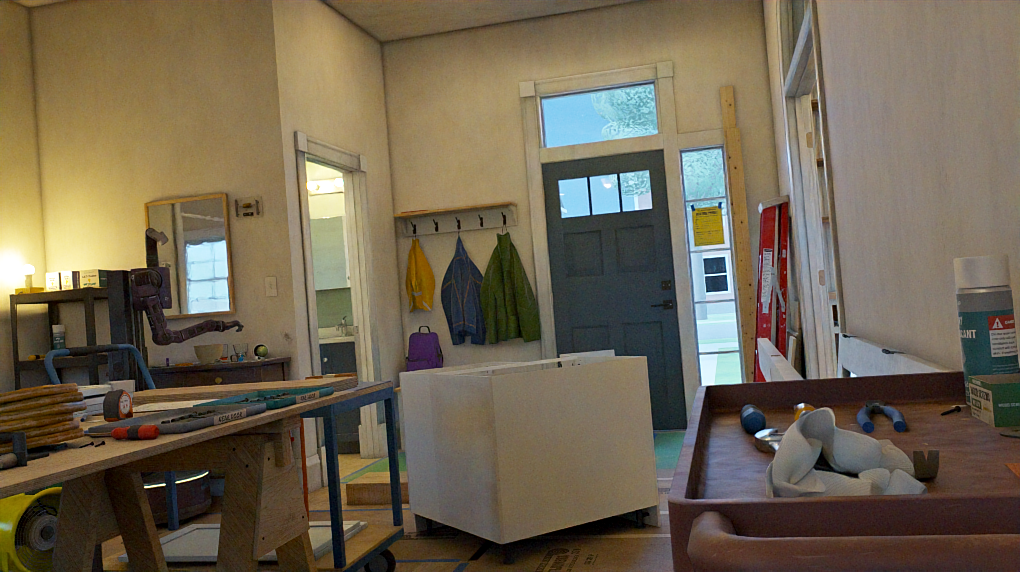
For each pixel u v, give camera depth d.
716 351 6.236
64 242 5.460
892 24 2.018
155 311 4.487
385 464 5.809
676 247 6.234
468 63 6.632
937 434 0.980
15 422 1.609
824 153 3.299
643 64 6.317
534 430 3.377
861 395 1.261
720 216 6.244
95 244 5.406
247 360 4.927
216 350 4.908
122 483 2.345
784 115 4.957
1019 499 0.538
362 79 6.377
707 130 6.205
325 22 5.834
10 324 5.177
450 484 3.585
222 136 5.201
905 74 1.930
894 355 2.156
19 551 3.344
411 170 6.735
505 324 6.395
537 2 6.185
